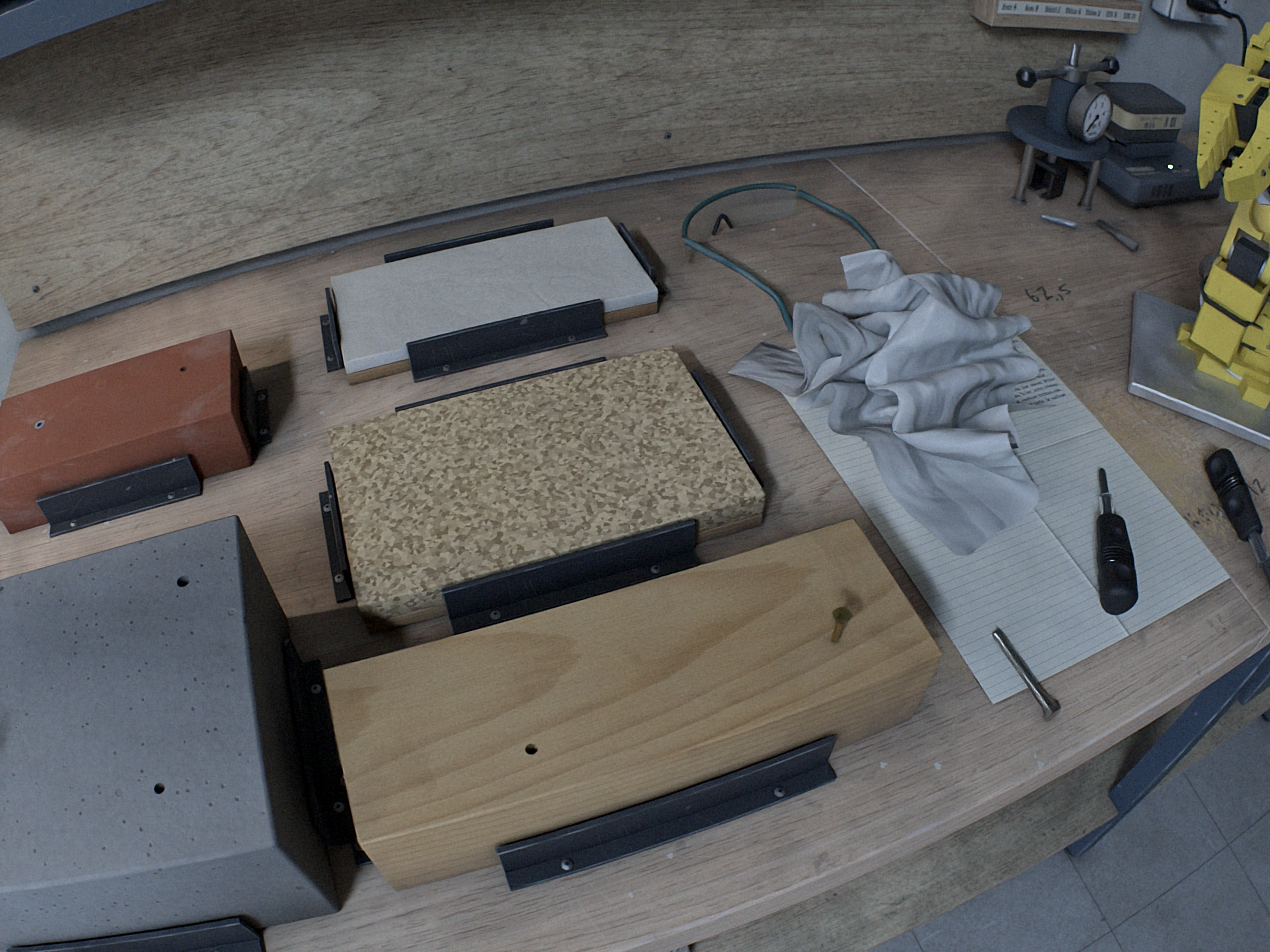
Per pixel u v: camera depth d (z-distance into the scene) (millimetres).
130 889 330
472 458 595
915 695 466
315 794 426
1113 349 735
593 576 558
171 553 448
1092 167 883
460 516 560
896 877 1070
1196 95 1101
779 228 859
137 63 627
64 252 710
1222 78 412
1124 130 915
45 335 765
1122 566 527
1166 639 518
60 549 574
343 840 435
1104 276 820
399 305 730
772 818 451
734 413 671
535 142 830
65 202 679
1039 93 984
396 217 832
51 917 329
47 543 578
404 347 691
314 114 729
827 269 809
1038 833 1097
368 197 806
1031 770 462
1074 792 1136
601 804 417
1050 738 475
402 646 528
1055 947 1134
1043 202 924
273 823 345
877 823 446
